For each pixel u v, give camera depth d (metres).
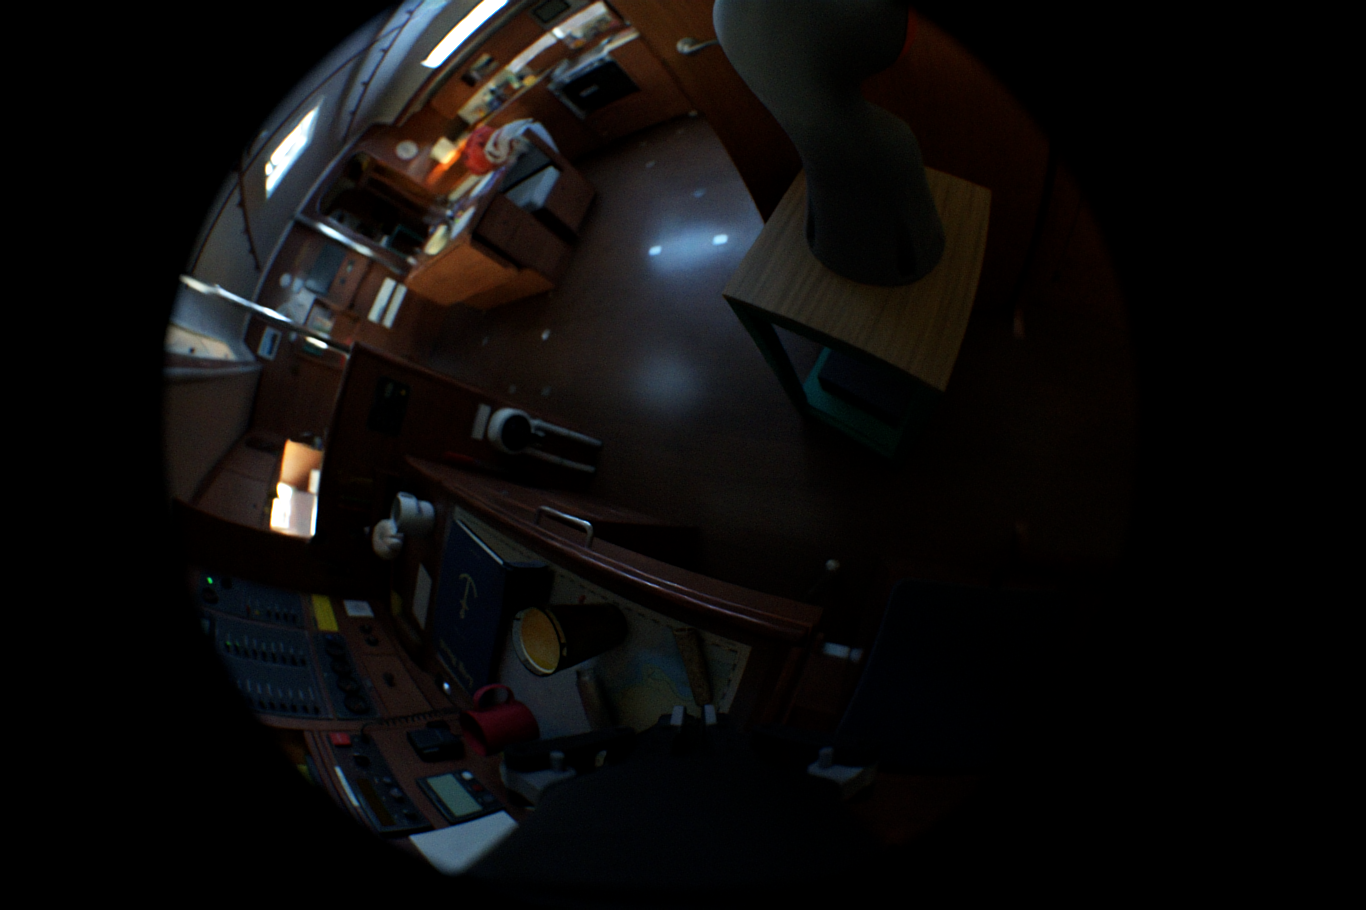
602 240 2.014
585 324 1.853
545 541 0.445
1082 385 0.535
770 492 1.131
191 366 0.292
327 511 0.689
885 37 0.114
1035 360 0.681
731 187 1.581
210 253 0.464
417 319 2.961
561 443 1.435
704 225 1.601
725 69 0.439
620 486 1.457
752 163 0.685
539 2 1.202
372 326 2.572
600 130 2.263
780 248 0.524
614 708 0.354
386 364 0.827
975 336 0.838
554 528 0.546
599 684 0.361
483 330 2.540
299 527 1.182
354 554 0.754
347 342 2.320
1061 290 0.533
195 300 0.463
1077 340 0.554
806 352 1.181
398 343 2.833
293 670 0.306
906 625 0.456
